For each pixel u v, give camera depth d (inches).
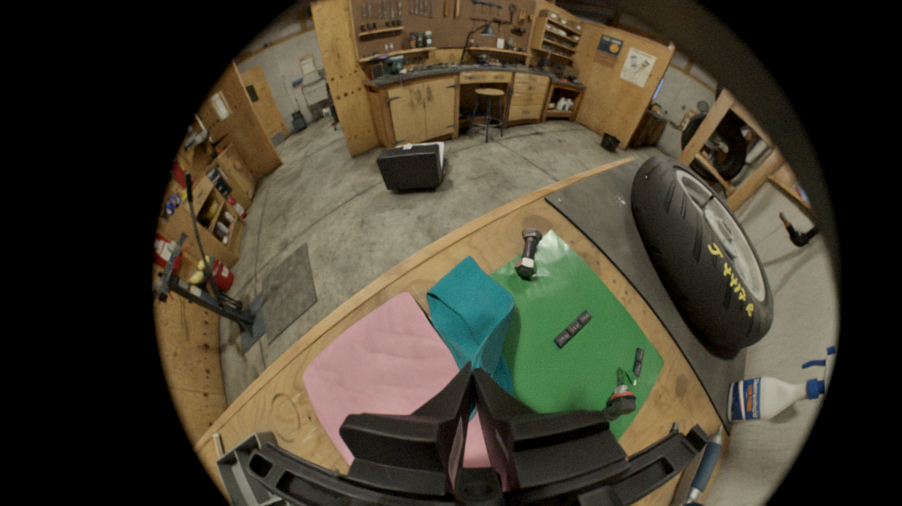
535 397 7.12
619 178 15.33
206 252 21.99
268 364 28.30
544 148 83.13
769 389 3.74
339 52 25.59
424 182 54.36
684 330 9.00
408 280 8.72
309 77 68.00
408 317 7.21
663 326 9.18
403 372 6.58
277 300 36.25
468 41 49.13
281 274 39.82
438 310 8.13
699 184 11.49
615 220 12.10
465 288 8.43
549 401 7.09
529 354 7.89
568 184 13.50
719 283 6.20
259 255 40.99
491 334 5.43
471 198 59.83
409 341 6.97
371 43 29.79
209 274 14.14
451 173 65.11
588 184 13.59
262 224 47.06
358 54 30.72
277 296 36.73
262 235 44.78
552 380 7.49
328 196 56.08
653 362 8.16
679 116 103.87
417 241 50.66
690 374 7.95
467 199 59.45
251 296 34.32
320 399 5.07
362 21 19.83
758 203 16.42
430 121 62.07
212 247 24.09
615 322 8.96
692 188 12.08
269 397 4.70
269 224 47.51
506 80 62.12
